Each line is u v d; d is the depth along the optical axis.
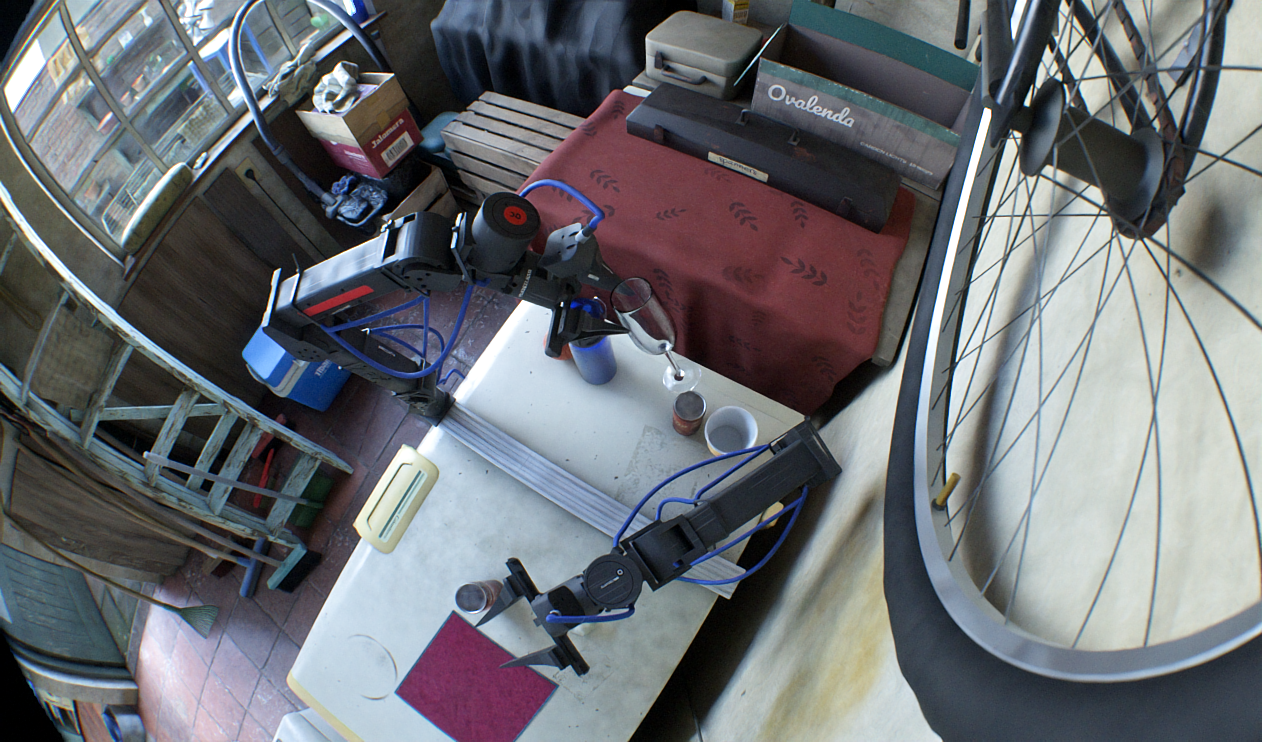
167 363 0.975
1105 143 0.187
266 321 0.473
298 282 0.485
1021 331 0.462
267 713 1.230
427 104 2.081
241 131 1.236
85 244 0.783
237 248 1.458
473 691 0.704
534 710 0.697
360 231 1.622
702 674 1.031
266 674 1.316
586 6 1.292
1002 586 0.289
